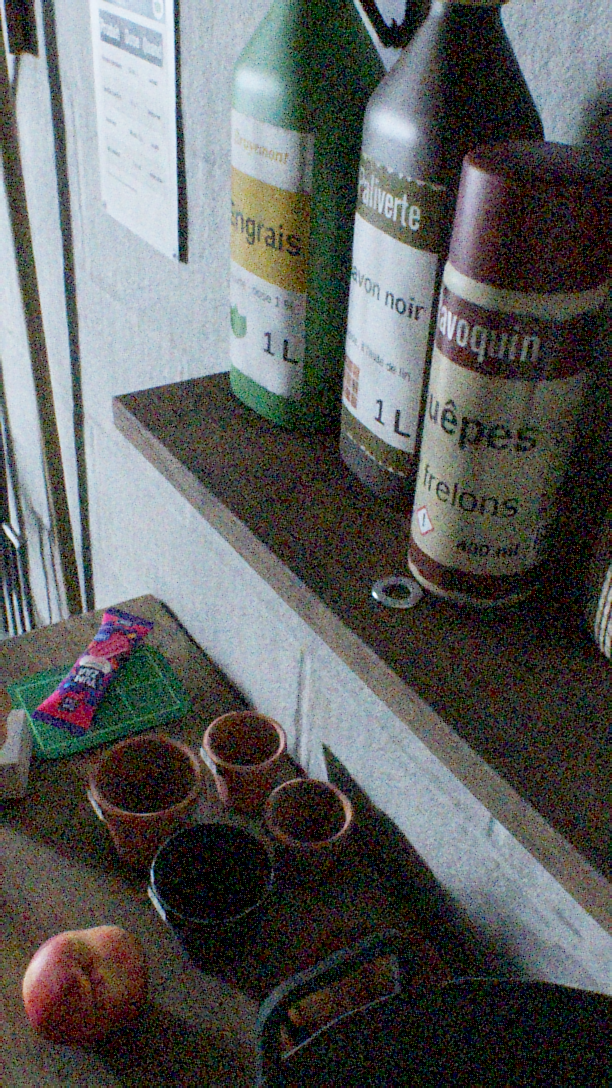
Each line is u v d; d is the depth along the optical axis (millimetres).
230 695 1142
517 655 459
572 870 375
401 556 517
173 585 1233
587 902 373
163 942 887
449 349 426
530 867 759
